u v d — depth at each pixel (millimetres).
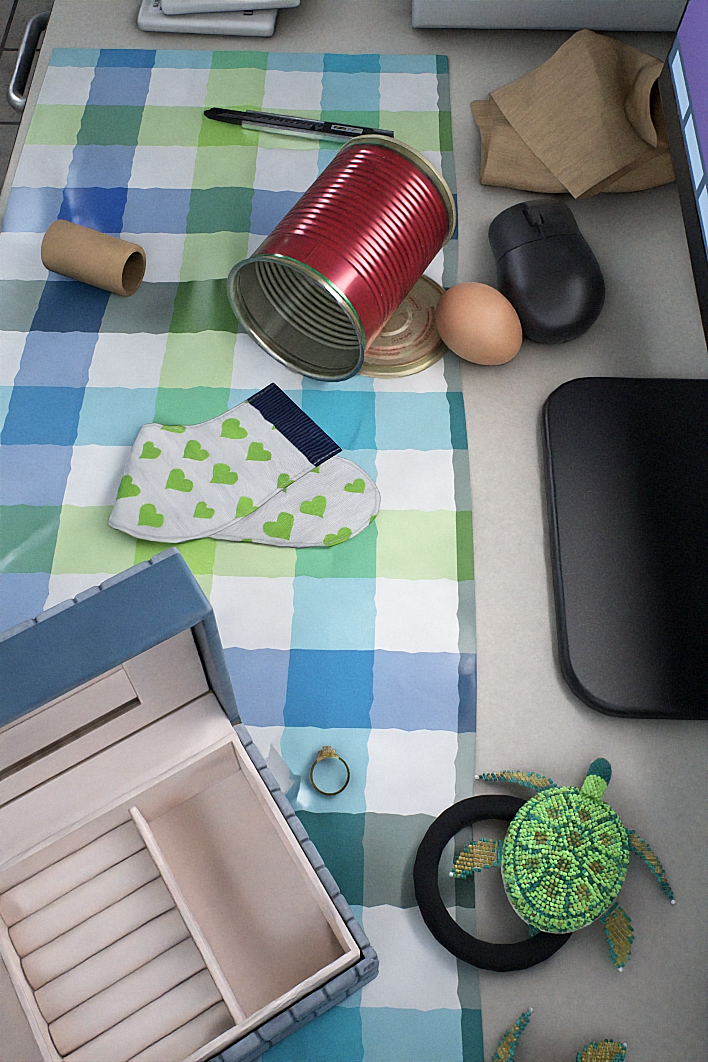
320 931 461
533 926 457
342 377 604
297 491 582
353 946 419
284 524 572
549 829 466
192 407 614
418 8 771
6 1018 443
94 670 355
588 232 689
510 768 508
